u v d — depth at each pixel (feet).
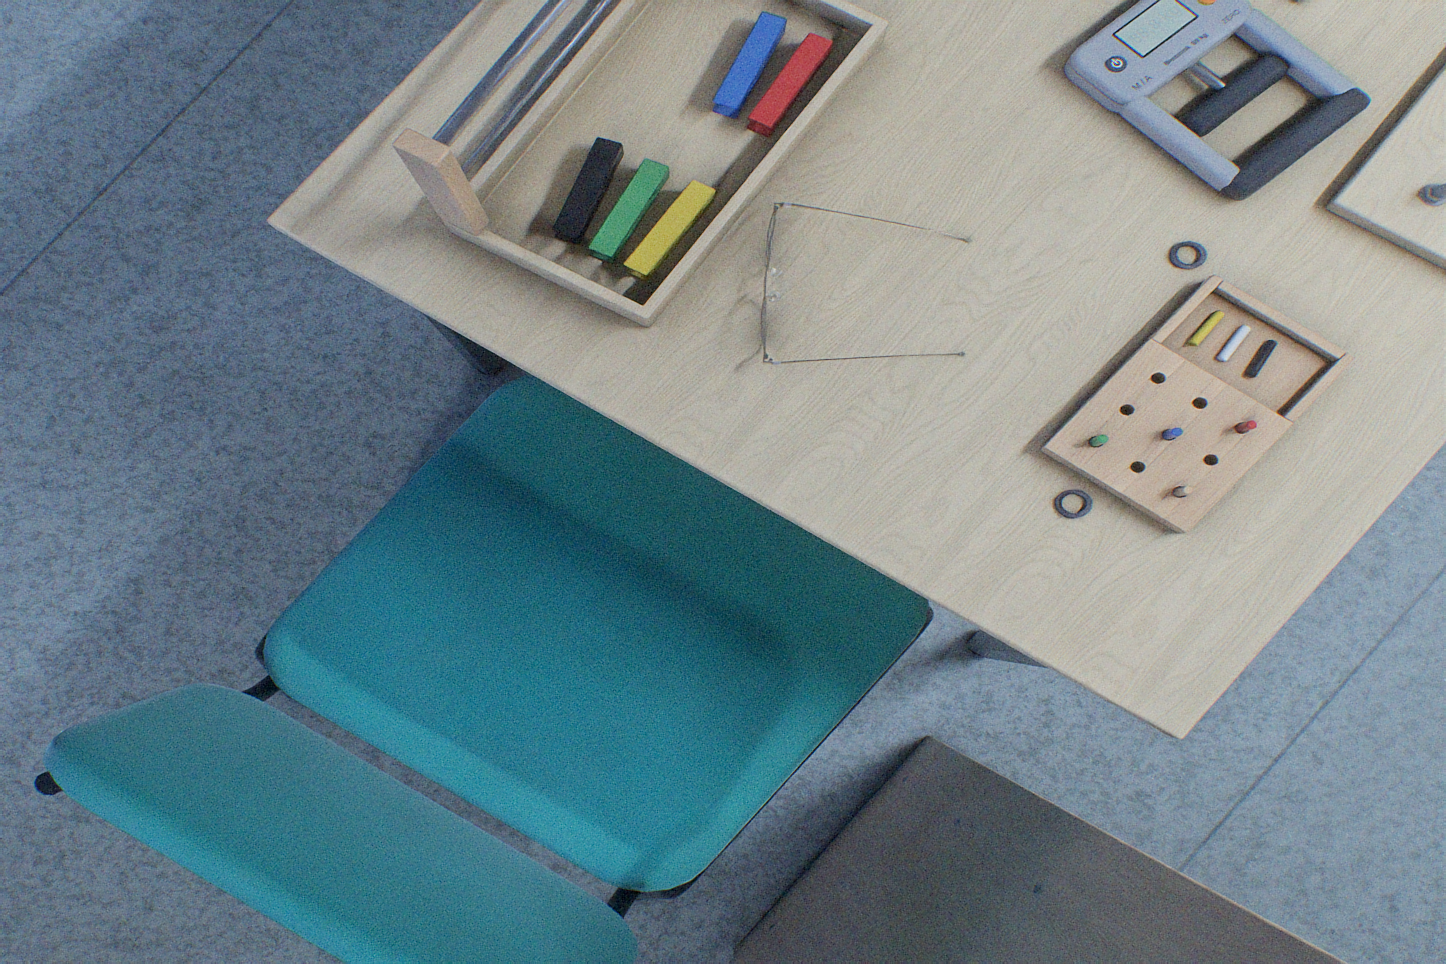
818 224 3.855
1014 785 4.404
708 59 3.874
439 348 6.284
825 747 6.113
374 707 4.659
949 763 5.366
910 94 3.891
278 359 6.279
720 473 3.789
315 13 6.435
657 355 3.820
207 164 6.366
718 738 4.638
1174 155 3.848
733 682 4.650
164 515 6.212
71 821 6.084
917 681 6.140
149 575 6.186
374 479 6.227
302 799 3.792
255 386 6.268
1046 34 3.907
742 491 3.791
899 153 3.874
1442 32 3.907
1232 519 3.776
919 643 6.156
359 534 4.749
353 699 4.663
